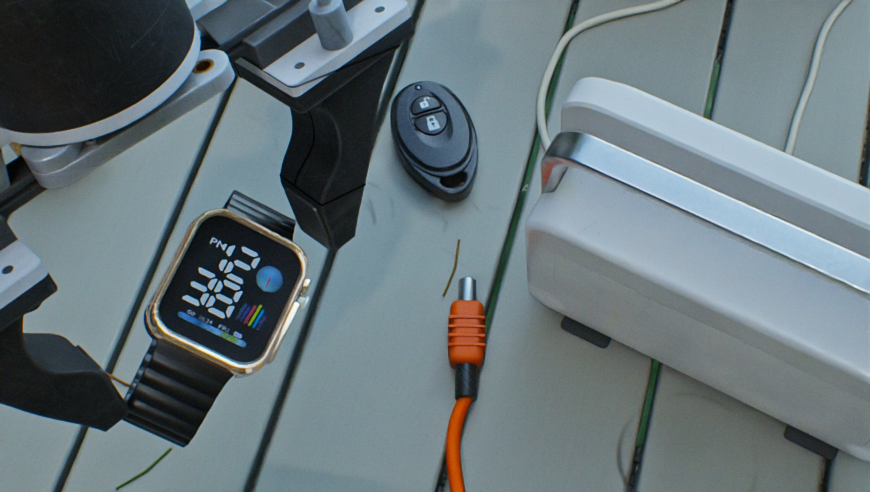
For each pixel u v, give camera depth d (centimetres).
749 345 42.4
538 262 46.2
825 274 37.8
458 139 54.1
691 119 41.0
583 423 49.3
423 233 53.5
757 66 57.5
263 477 48.4
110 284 52.4
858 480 48.1
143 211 54.1
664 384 50.1
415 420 49.4
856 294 37.9
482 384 50.1
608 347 50.8
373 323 51.5
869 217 39.3
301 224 39.0
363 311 51.7
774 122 56.0
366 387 50.1
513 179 54.7
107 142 29.3
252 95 56.9
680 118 41.0
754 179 40.2
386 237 53.4
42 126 28.4
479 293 52.1
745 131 55.8
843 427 45.2
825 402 43.7
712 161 40.5
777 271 41.2
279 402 50.6
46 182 29.1
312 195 37.1
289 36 33.2
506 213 53.9
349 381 50.3
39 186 30.6
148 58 28.4
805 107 56.4
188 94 30.1
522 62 57.7
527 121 56.2
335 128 35.7
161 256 54.1
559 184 43.2
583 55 57.9
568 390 49.9
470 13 59.1
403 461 48.6
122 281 52.5
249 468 48.6
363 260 52.9
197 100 30.3
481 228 53.6
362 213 54.0
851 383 40.7
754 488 48.0
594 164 39.7
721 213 38.8
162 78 28.9
